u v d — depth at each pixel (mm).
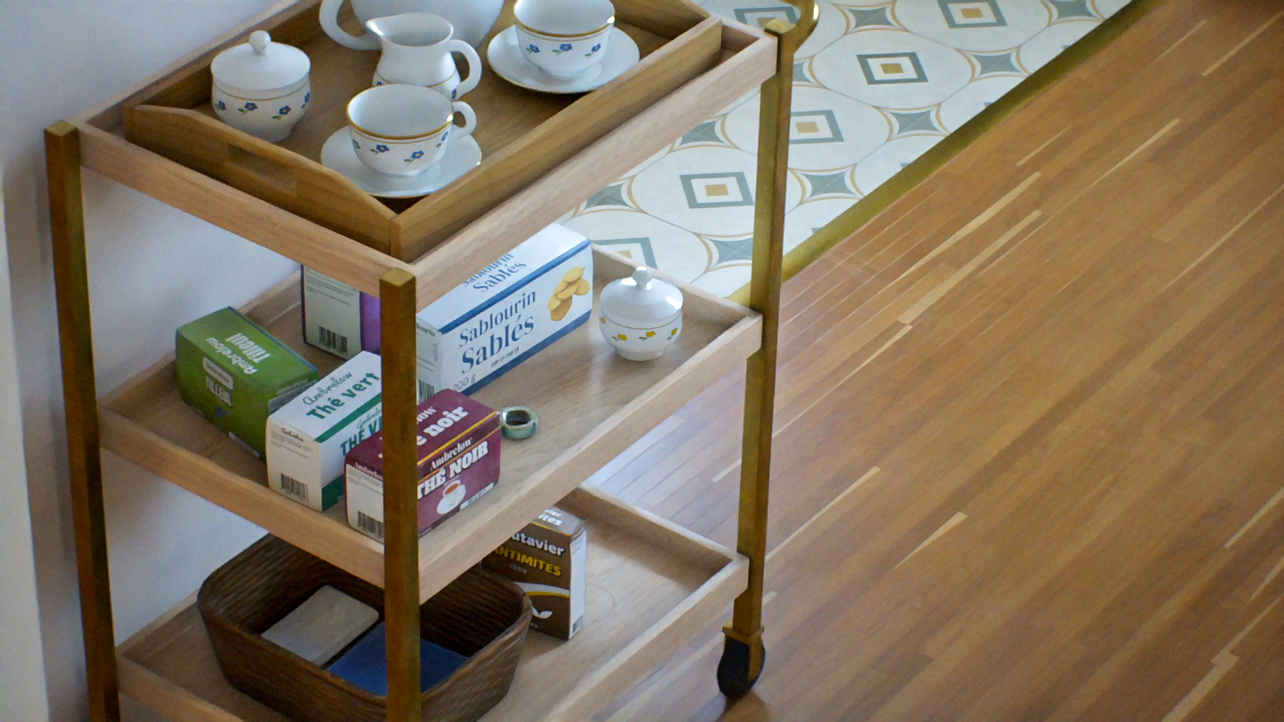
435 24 3101
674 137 3137
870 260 4362
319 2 3222
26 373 3216
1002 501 3956
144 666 3425
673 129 3131
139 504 3430
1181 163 4576
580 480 3218
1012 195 4498
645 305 3332
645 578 3563
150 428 3255
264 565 3447
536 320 3349
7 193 3105
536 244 3366
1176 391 4144
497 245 2964
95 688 3388
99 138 3049
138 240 3283
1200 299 4309
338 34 3131
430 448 3109
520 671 3436
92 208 3210
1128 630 3769
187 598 3474
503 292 3296
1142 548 3890
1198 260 4382
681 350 3384
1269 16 4915
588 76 3181
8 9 3019
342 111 3129
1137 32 4864
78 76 3128
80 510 3271
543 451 3242
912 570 3848
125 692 3402
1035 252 4387
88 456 3236
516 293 3307
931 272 4343
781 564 3851
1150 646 3747
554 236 3378
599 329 3410
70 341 3164
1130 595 3819
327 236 2927
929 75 4746
